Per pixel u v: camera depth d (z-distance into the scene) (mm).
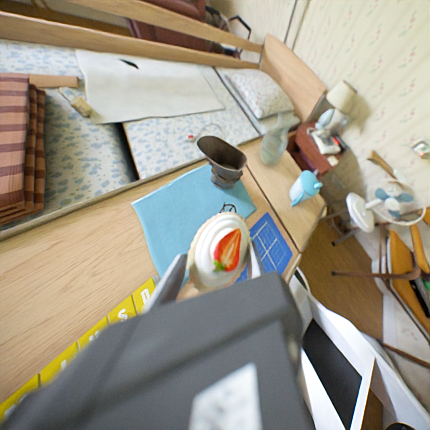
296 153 1239
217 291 68
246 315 60
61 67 518
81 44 627
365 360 221
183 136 593
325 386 229
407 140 847
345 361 248
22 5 1142
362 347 234
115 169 420
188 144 582
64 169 368
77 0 554
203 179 327
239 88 966
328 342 281
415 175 873
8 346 139
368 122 974
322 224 1291
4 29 496
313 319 331
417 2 654
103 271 191
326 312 292
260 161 451
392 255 818
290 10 1135
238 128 790
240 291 70
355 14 837
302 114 1263
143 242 224
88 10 1382
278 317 63
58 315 160
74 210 207
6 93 347
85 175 380
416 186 887
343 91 863
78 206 210
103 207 226
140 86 634
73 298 170
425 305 662
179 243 242
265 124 944
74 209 207
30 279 164
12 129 317
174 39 1430
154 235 233
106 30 1436
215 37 996
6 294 153
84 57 582
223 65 1183
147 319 54
